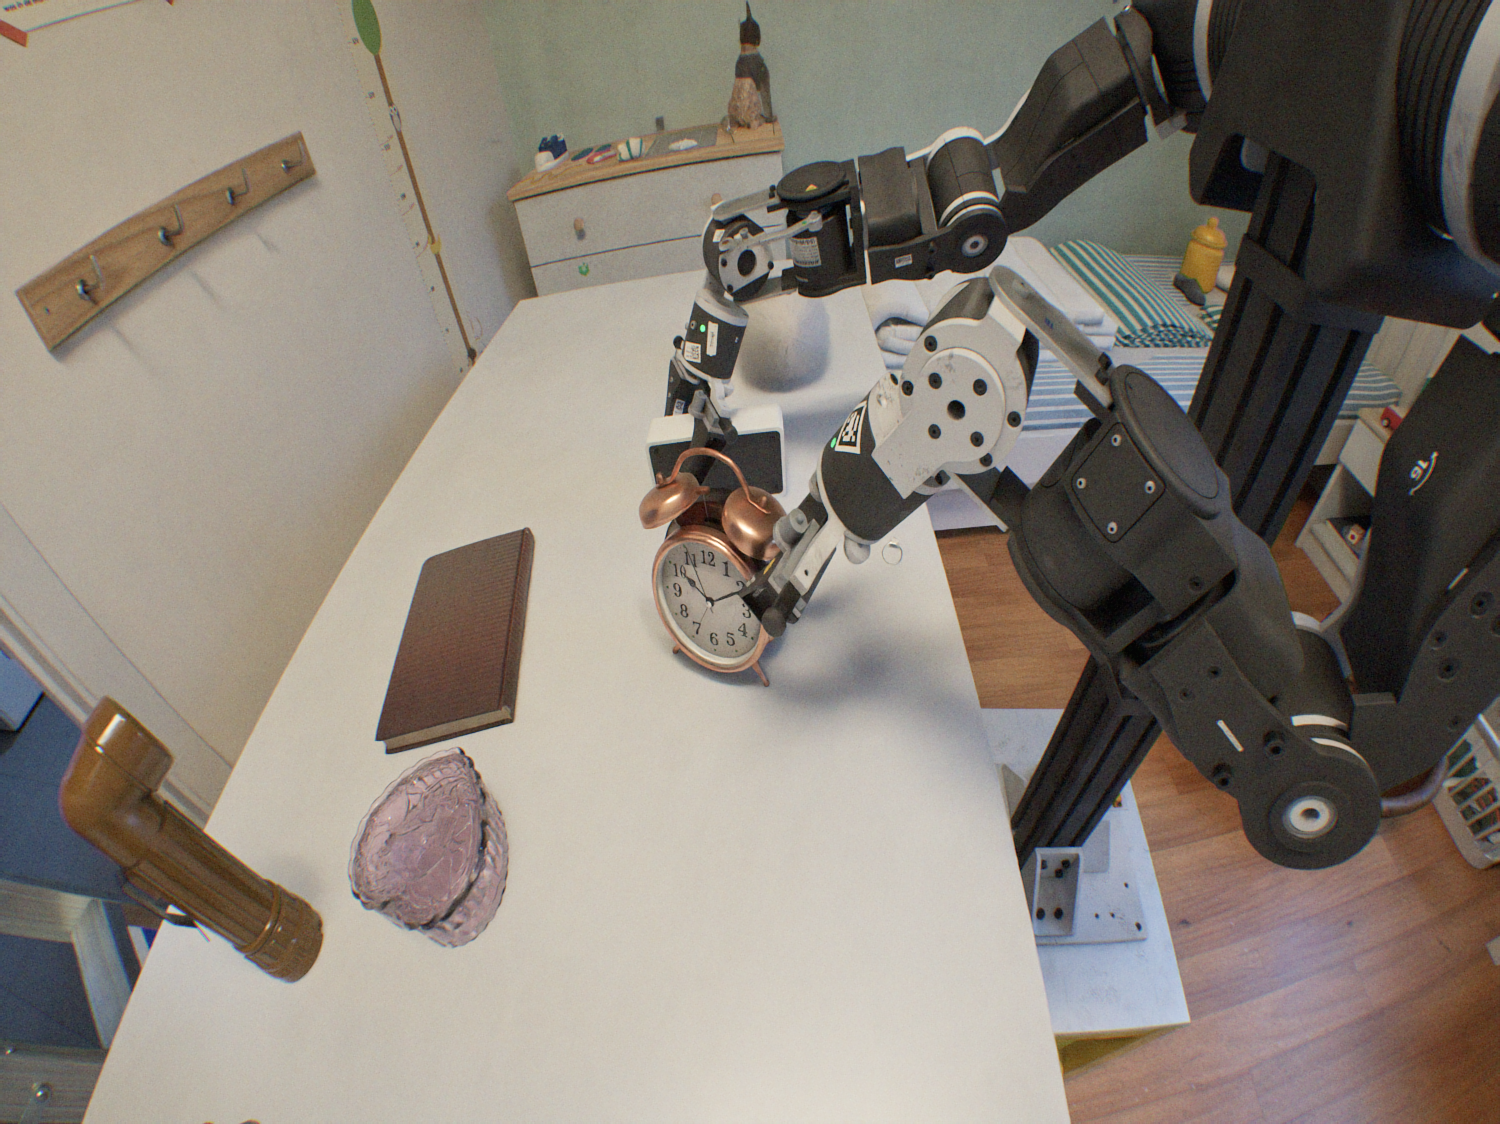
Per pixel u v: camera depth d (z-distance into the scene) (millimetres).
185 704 603
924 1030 275
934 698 407
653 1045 285
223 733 664
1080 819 521
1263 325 238
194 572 632
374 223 1041
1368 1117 625
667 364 793
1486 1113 537
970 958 295
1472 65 95
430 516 627
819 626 462
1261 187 227
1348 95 147
